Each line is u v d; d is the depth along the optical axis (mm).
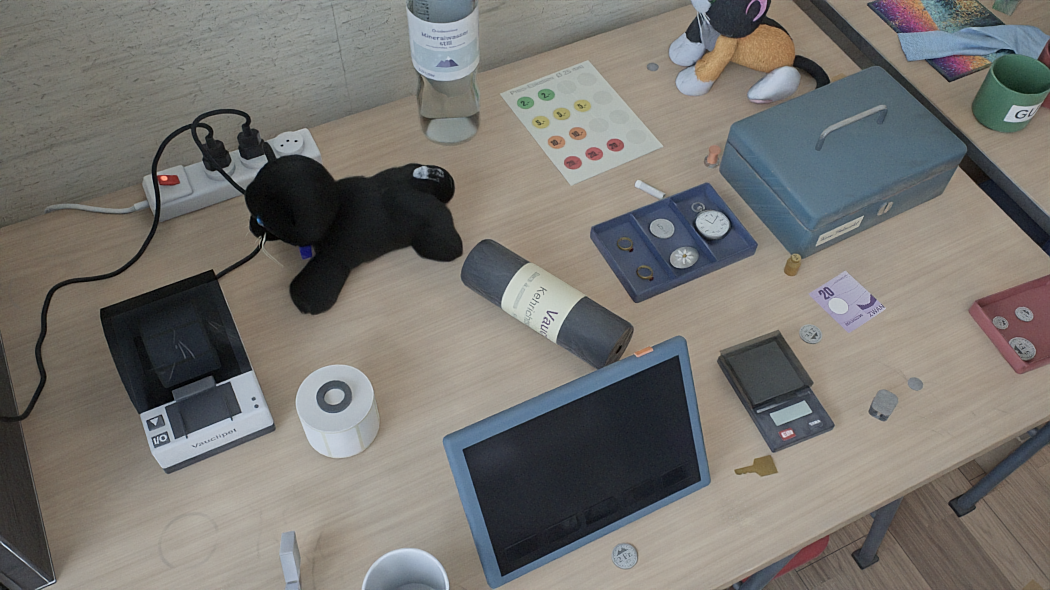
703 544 1008
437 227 1166
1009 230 1258
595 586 980
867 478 1054
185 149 1336
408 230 1163
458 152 1320
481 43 1439
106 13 1130
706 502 1034
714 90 1399
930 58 1436
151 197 1214
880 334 1162
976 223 1264
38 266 1197
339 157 1310
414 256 1216
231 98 1305
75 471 1042
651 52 1443
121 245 1218
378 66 1381
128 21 1151
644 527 1017
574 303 1098
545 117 1359
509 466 917
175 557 990
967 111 1383
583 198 1276
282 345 1138
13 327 1145
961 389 1120
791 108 1252
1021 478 1873
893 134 1229
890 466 1063
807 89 1403
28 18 1092
